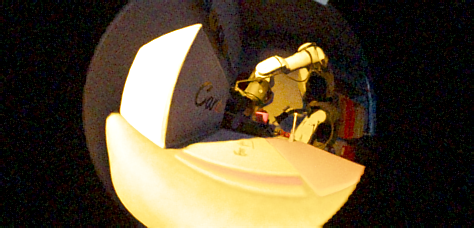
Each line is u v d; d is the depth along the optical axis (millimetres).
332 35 729
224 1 499
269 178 58
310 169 73
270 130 347
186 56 88
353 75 885
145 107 89
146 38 164
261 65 300
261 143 168
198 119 151
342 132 624
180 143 109
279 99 1398
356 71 825
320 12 486
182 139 112
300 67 268
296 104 1315
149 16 127
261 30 1547
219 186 51
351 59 777
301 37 1289
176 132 98
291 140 262
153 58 99
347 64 958
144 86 95
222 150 102
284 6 779
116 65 106
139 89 98
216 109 239
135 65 115
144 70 101
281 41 1488
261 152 115
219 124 298
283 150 156
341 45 744
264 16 1155
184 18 266
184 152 78
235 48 1209
